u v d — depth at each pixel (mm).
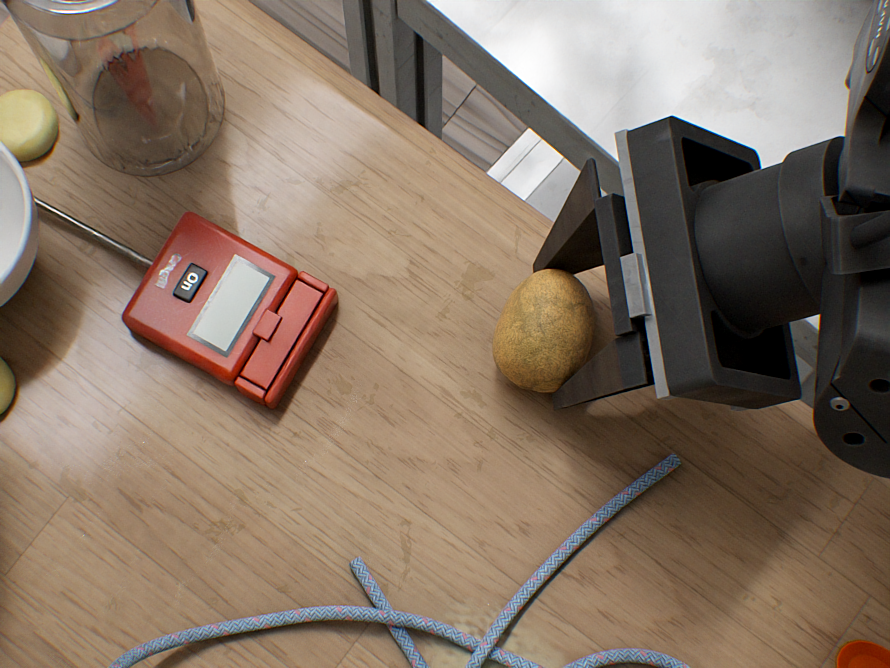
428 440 742
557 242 703
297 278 745
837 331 552
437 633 717
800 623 724
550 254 714
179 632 714
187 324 737
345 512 736
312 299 739
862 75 558
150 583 729
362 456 741
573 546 726
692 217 632
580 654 722
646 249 636
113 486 739
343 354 751
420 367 749
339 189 768
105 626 725
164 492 738
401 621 714
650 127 640
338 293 757
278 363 733
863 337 526
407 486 738
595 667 716
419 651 722
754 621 724
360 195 767
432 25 877
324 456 741
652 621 725
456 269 759
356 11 944
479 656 710
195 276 739
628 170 644
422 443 742
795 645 722
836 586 727
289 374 734
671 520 734
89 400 747
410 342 752
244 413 745
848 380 539
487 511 735
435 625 716
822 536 732
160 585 729
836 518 734
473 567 730
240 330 736
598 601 727
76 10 602
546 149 1541
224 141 773
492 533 733
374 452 741
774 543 731
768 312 627
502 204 767
